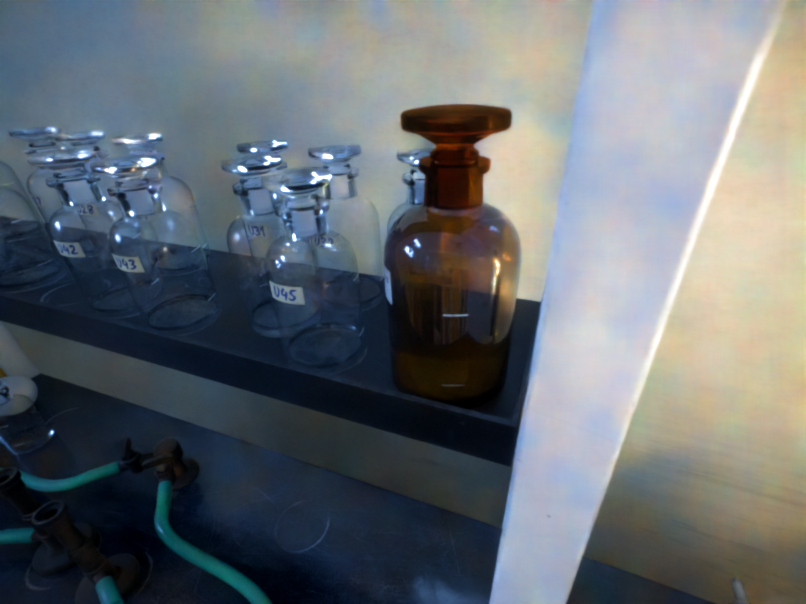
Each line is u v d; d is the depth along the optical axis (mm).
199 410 1247
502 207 592
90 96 768
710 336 578
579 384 150
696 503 738
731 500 707
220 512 558
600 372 145
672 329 592
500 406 240
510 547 210
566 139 518
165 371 1201
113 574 477
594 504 175
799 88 422
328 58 575
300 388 234
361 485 587
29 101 833
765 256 505
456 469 939
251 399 1107
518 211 587
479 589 468
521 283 643
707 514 741
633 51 101
